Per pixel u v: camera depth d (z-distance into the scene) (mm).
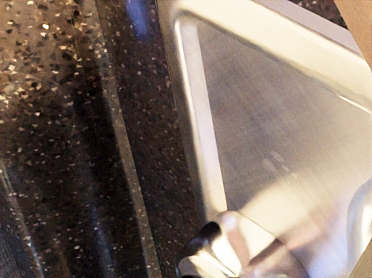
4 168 416
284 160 357
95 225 471
